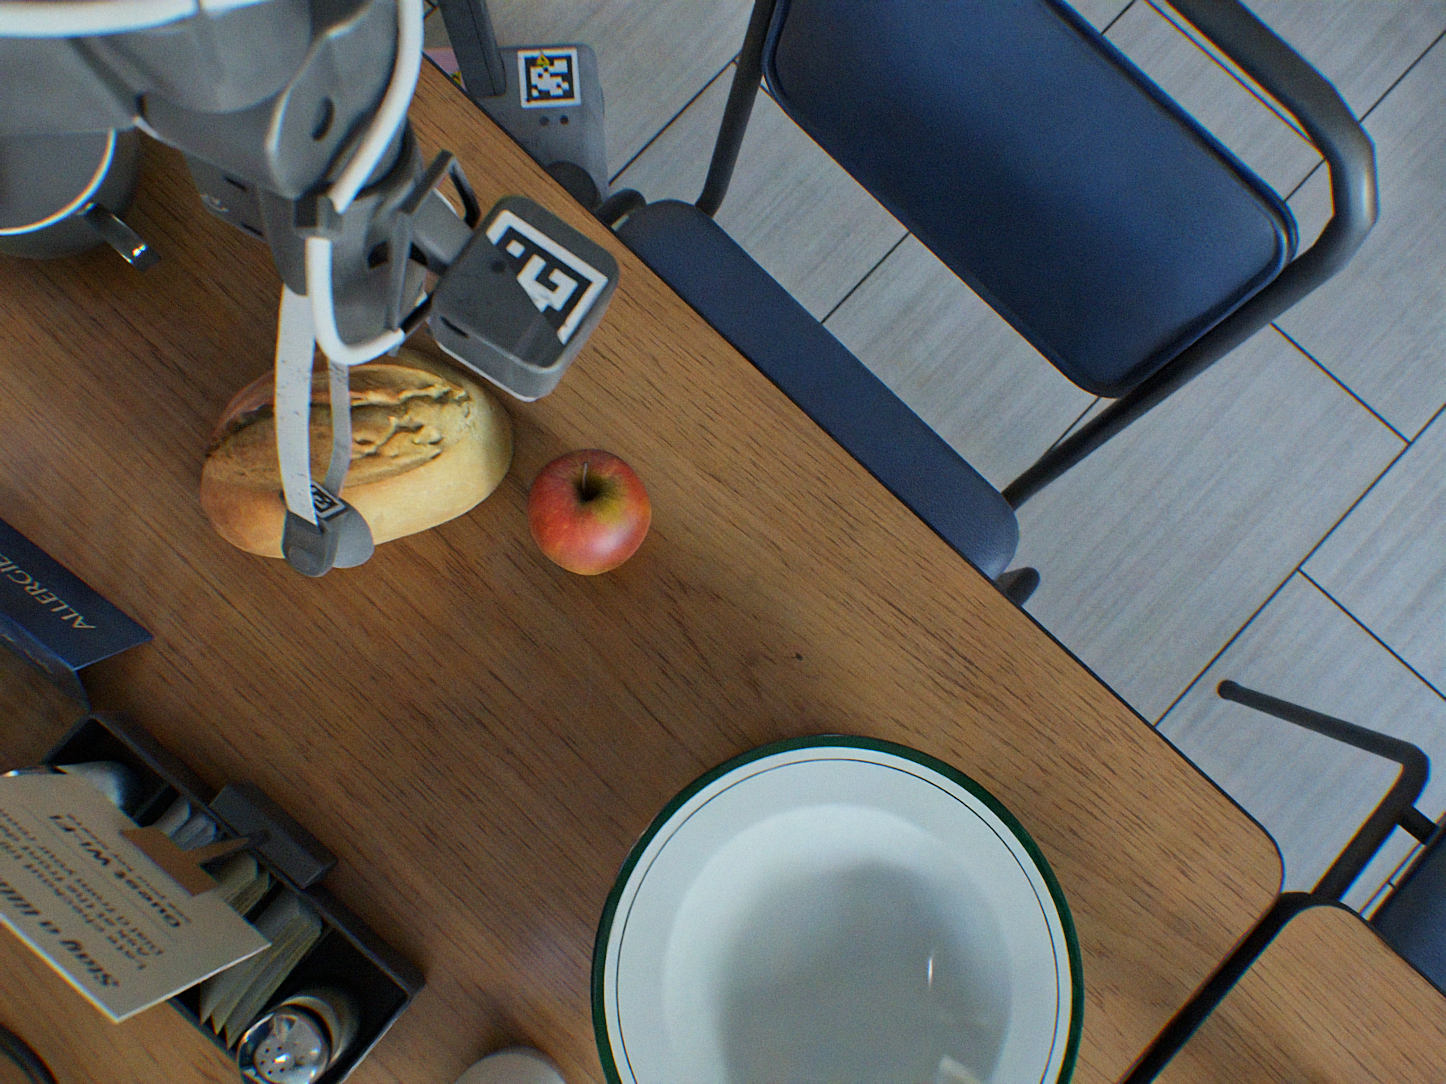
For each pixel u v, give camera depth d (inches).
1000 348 56.83
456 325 16.01
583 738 24.89
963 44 26.82
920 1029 24.02
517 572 25.28
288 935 22.96
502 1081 21.83
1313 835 54.44
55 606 23.85
